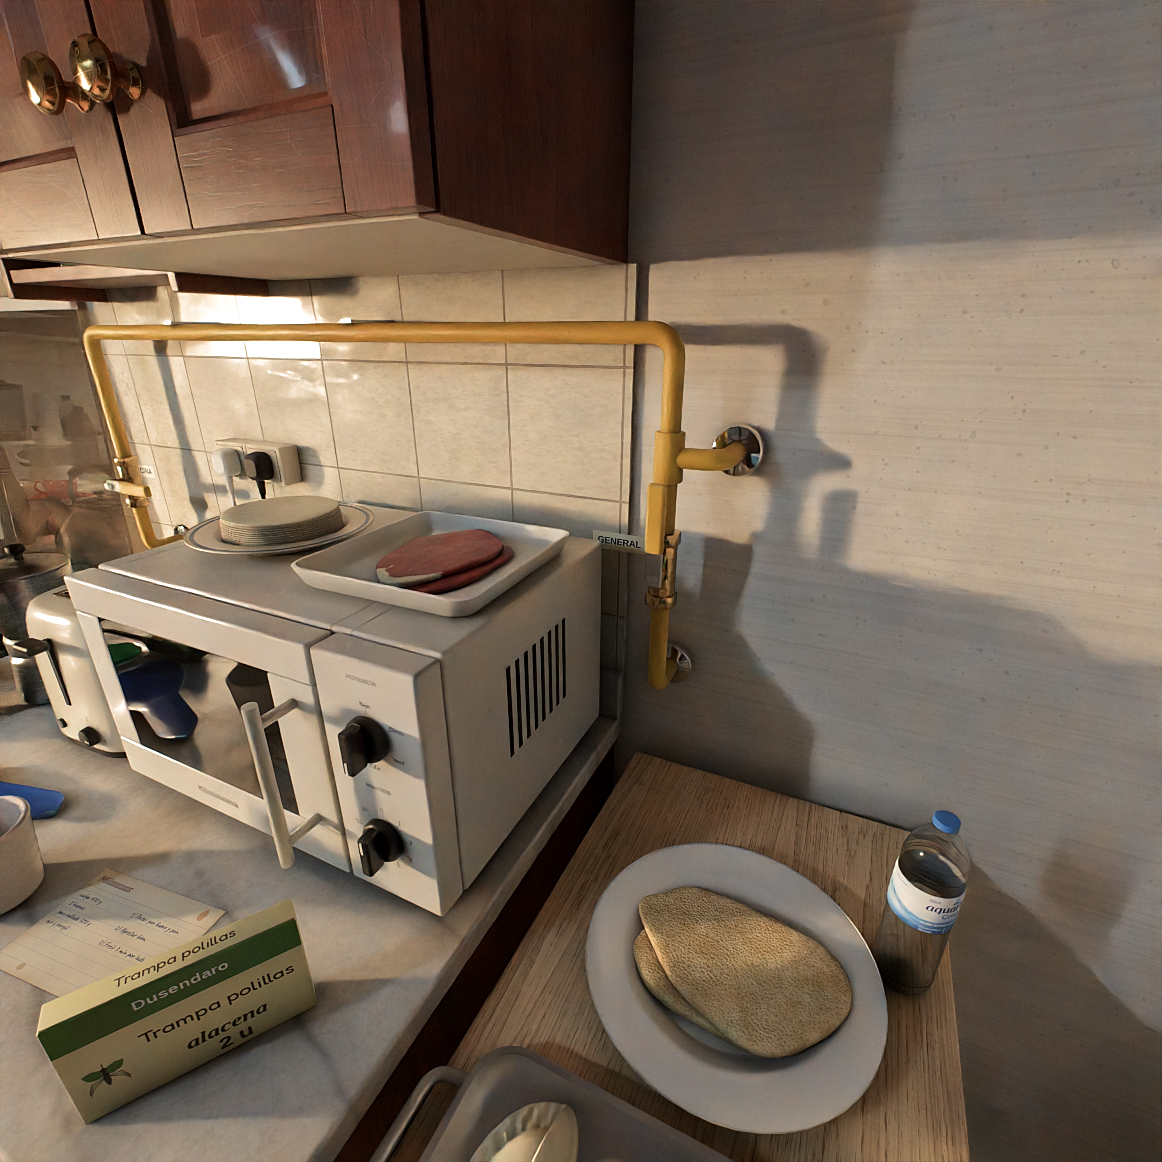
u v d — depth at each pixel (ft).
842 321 1.823
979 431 1.771
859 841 2.186
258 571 2.002
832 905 1.861
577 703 2.353
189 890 1.848
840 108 1.652
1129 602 1.758
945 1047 1.556
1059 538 1.777
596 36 1.602
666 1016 1.603
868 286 1.765
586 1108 1.412
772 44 1.667
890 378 1.821
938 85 1.552
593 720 2.554
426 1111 1.427
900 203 1.667
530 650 1.908
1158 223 1.468
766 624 2.267
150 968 1.303
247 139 1.242
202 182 1.332
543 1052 1.545
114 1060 1.283
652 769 2.546
